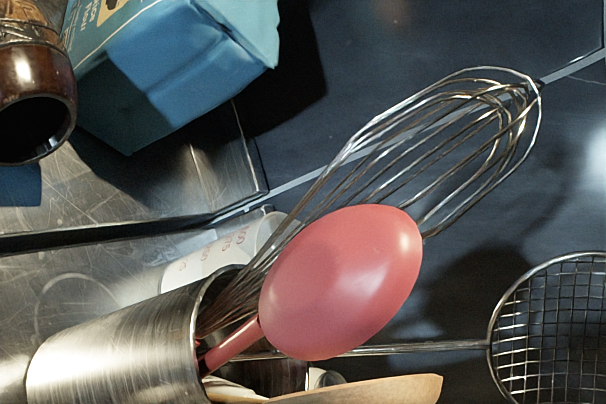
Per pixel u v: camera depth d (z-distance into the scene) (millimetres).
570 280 408
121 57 375
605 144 367
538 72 377
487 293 448
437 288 470
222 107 516
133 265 477
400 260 189
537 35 371
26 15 317
